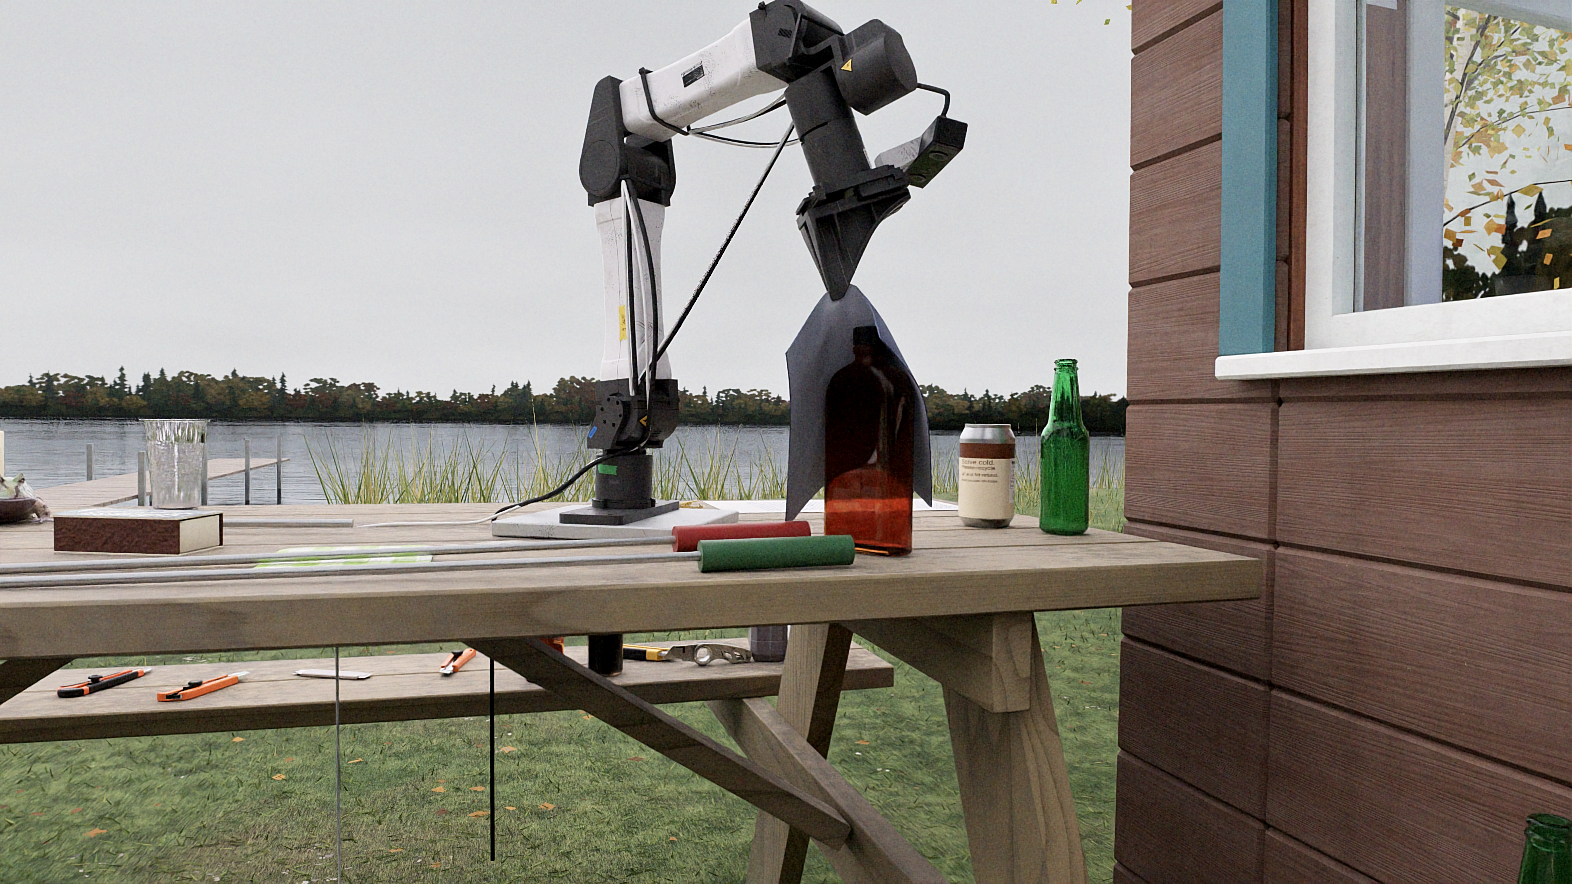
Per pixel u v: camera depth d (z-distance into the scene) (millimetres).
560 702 1582
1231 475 1089
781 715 1585
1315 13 1018
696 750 1106
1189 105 1156
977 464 1164
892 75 876
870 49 882
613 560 787
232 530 1037
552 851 1969
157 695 1453
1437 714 844
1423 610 859
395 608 698
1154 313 1218
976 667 882
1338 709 953
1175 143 1180
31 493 1048
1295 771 996
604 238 1077
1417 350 834
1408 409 876
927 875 1026
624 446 1071
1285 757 1009
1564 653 741
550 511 1132
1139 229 1246
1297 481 999
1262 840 1042
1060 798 866
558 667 1059
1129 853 1254
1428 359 824
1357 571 927
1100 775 2429
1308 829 978
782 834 1576
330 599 685
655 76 1033
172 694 1465
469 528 1092
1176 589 893
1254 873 1047
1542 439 759
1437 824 841
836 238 934
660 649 1777
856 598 801
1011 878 894
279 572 719
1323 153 1010
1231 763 1083
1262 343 1025
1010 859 896
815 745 1471
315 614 682
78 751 2422
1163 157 1206
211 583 717
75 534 847
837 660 1404
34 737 1364
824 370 953
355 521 1143
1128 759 1260
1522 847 768
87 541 846
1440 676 842
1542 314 793
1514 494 781
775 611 781
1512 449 783
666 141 1104
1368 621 915
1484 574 806
